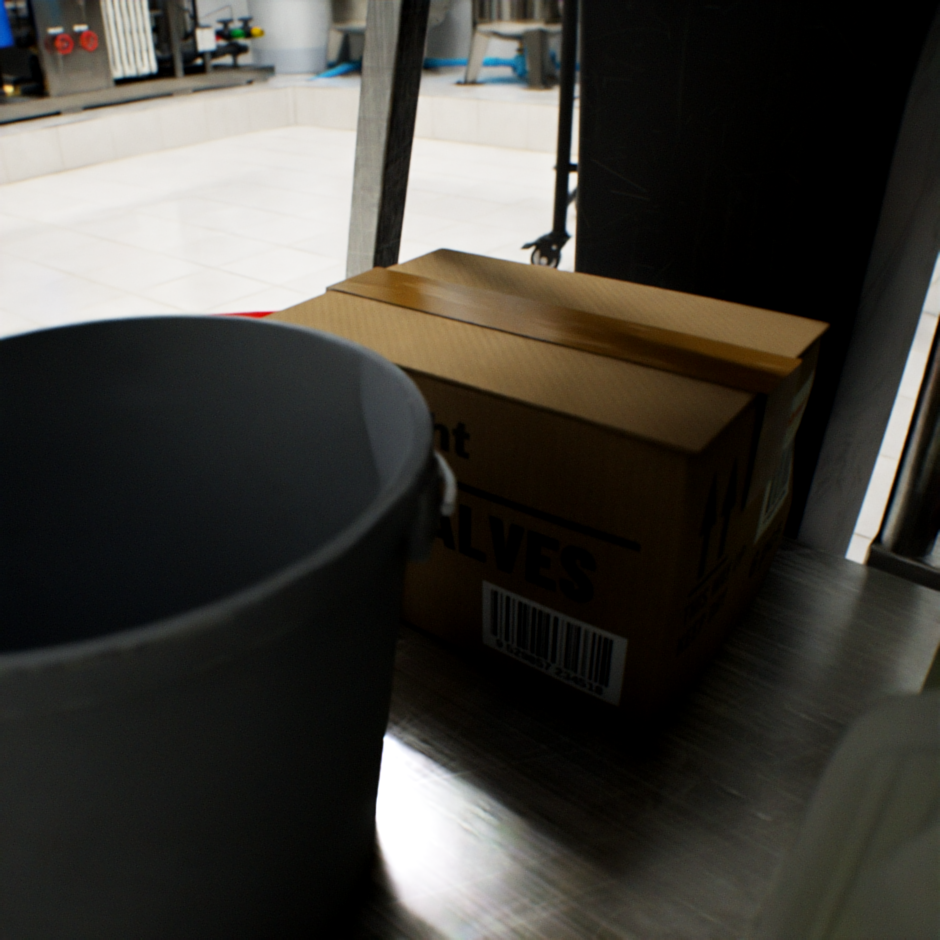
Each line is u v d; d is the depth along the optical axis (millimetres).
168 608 419
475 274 526
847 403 625
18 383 354
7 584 374
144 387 372
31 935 265
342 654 243
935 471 538
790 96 509
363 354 320
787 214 543
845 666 456
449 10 3982
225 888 262
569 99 1569
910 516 560
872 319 596
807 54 492
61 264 1931
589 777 400
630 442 351
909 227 593
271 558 399
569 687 432
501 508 407
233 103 3318
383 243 661
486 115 2976
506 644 448
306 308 483
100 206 2411
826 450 624
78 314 1638
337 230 2100
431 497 254
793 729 420
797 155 523
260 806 249
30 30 2999
